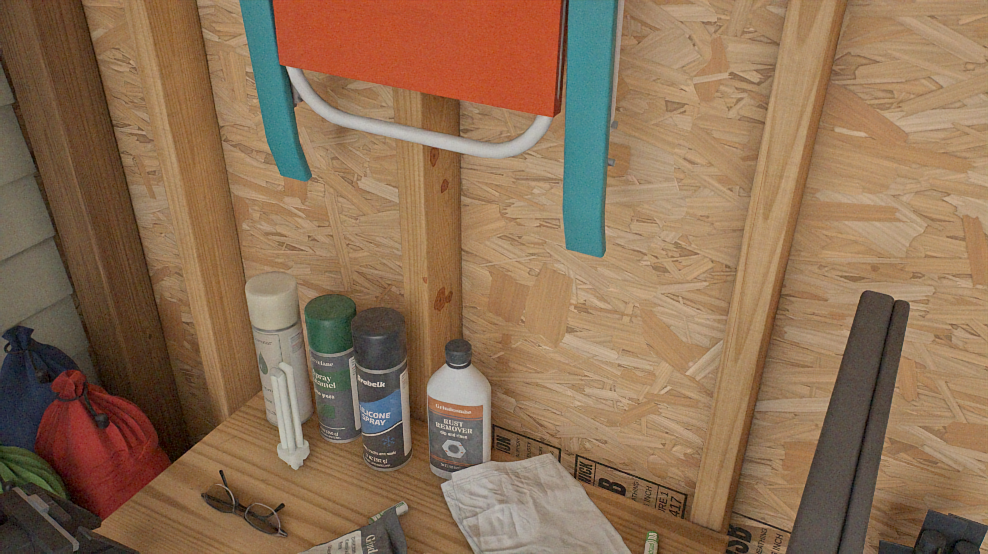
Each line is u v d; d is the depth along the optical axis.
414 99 0.937
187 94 1.165
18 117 1.315
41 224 1.384
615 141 0.944
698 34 0.846
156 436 1.253
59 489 1.122
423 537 1.010
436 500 1.060
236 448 1.137
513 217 1.060
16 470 1.082
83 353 1.535
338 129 1.128
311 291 1.309
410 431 1.105
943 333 0.871
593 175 0.807
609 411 1.135
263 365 1.123
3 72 1.266
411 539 1.007
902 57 0.770
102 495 1.198
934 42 0.753
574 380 1.139
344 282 1.264
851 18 0.775
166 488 1.075
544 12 0.745
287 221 1.260
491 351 1.187
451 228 1.081
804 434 1.007
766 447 1.042
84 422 1.155
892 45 0.769
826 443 0.575
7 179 1.309
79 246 1.393
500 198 1.055
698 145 0.900
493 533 1.007
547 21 0.747
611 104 0.771
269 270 1.333
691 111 0.886
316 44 0.878
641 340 1.055
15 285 1.375
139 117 1.308
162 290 1.498
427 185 0.997
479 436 1.040
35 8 1.183
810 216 0.879
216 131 1.231
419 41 0.818
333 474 1.097
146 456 1.231
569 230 0.862
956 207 0.808
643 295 1.022
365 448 1.099
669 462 1.127
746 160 0.883
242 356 1.414
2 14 1.205
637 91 0.904
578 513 1.039
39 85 1.242
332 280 1.275
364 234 1.197
